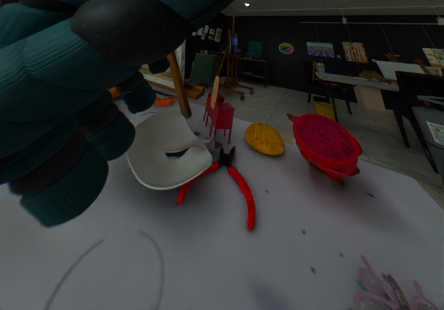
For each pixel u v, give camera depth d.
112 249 0.119
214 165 0.210
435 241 0.152
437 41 3.149
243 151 0.257
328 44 3.916
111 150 0.056
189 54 3.717
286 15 4.848
